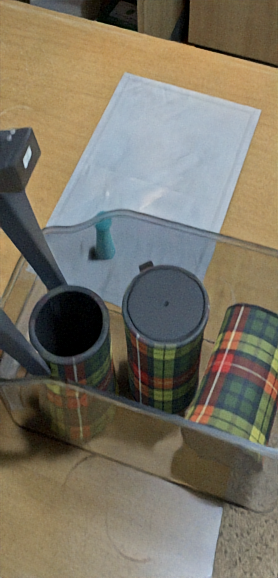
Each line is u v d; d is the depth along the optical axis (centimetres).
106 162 90.4
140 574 63.3
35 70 100.7
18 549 64.8
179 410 70.7
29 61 101.8
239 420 61.1
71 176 89.3
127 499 66.9
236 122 93.6
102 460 69.1
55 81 99.3
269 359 63.8
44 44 103.8
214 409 61.9
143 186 88.0
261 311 65.3
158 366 63.9
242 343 64.2
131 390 71.9
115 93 97.4
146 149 91.5
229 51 203.8
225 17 196.4
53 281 65.2
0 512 66.7
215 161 90.0
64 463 69.1
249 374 62.8
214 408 61.9
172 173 89.1
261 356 63.6
